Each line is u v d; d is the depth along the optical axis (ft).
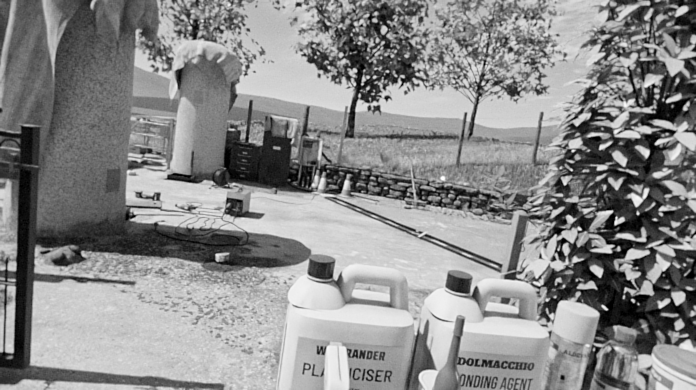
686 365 2.452
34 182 6.018
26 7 10.976
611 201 6.930
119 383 6.655
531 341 2.108
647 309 5.396
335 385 1.485
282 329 9.210
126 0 12.047
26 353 6.382
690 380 2.365
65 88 11.782
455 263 16.725
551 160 5.724
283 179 29.735
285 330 2.030
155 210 17.649
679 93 5.094
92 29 11.861
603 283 5.661
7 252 11.086
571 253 5.657
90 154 12.441
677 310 5.478
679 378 2.407
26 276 6.149
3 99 11.036
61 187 12.187
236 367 7.560
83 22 11.696
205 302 9.926
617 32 5.365
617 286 5.389
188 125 26.598
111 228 13.406
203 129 26.734
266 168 29.425
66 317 8.332
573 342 2.366
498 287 2.217
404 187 31.807
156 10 13.251
